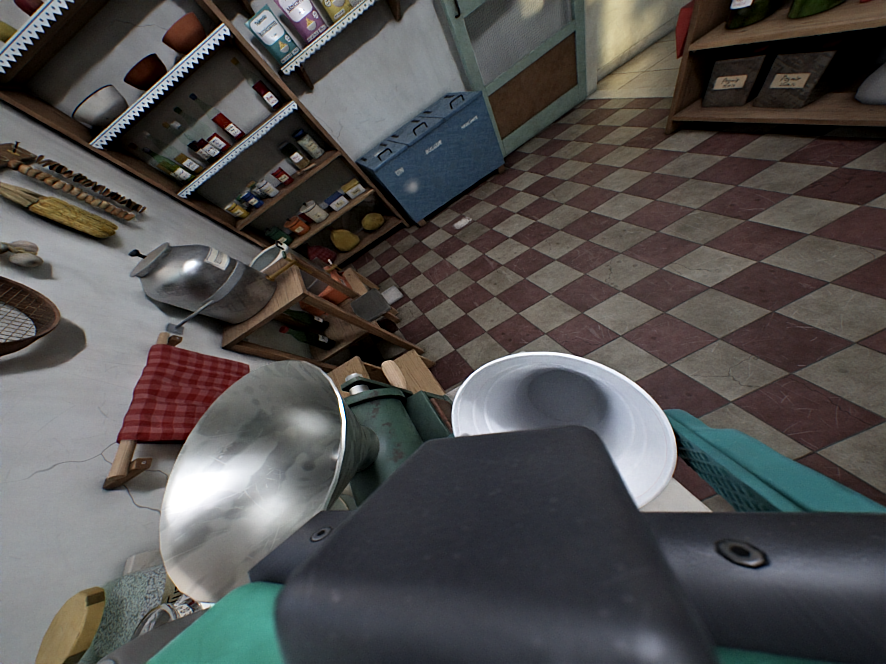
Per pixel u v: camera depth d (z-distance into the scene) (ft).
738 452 0.229
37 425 1.564
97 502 1.499
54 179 2.954
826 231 3.193
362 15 4.754
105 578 1.326
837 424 2.401
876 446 2.251
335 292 4.929
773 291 3.114
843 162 3.507
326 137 5.232
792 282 3.080
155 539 1.548
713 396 2.864
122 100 4.144
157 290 2.508
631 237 4.290
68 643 0.915
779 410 2.600
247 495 0.644
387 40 5.110
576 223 4.939
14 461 1.405
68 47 3.928
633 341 3.484
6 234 2.306
